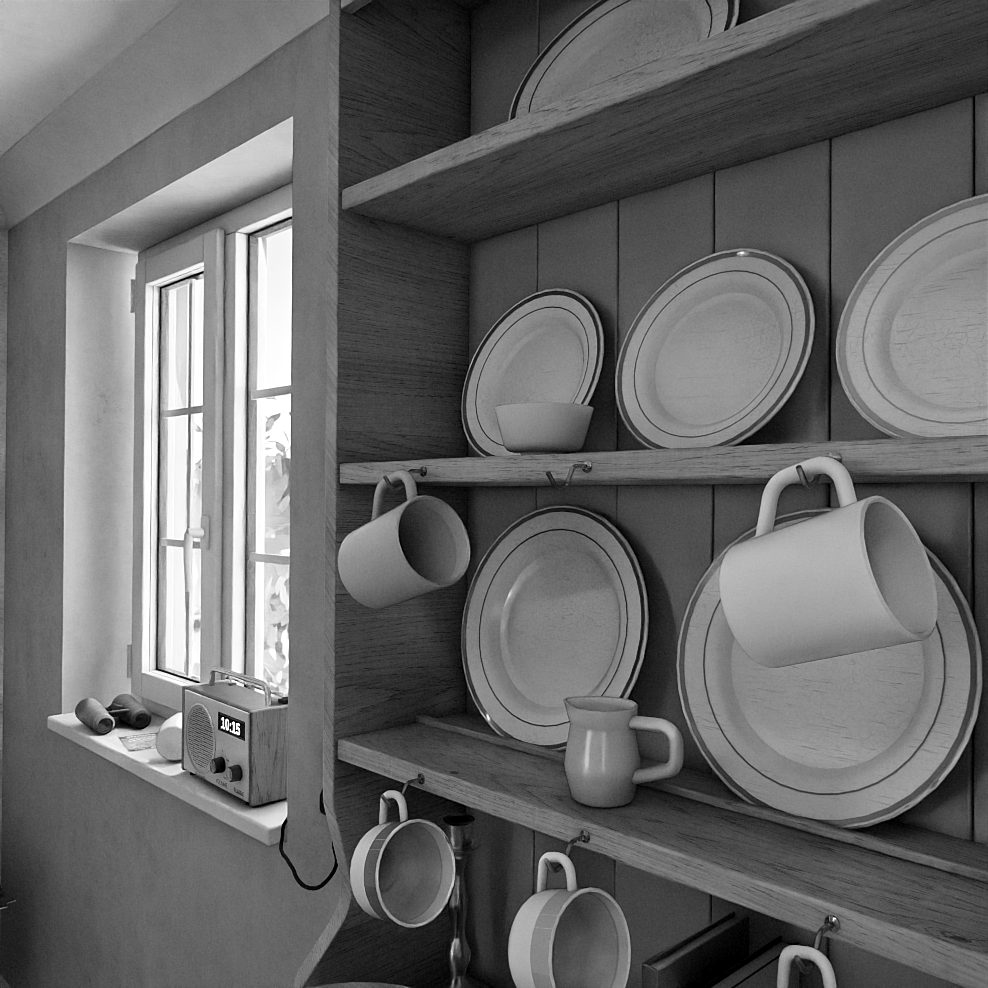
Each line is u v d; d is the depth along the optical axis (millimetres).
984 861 643
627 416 853
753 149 792
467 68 1093
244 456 1912
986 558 678
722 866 631
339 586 964
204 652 1930
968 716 645
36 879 2273
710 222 852
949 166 700
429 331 1051
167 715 2105
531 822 758
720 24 806
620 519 924
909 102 697
